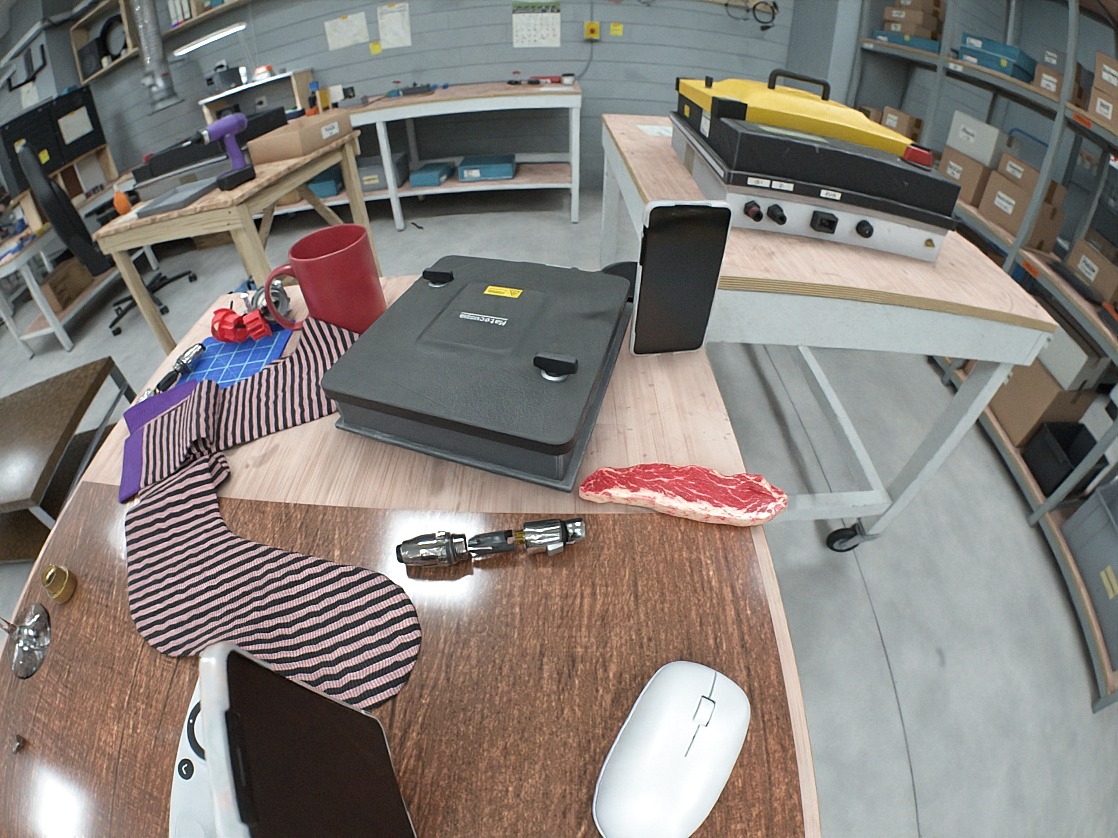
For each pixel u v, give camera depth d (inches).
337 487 12.24
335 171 107.14
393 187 94.58
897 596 37.77
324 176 104.65
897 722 29.04
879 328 19.85
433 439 12.19
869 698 31.27
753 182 20.16
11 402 39.25
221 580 9.83
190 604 9.29
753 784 6.69
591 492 11.42
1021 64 29.20
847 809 24.76
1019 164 38.43
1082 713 21.02
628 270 19.07
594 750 7.51
